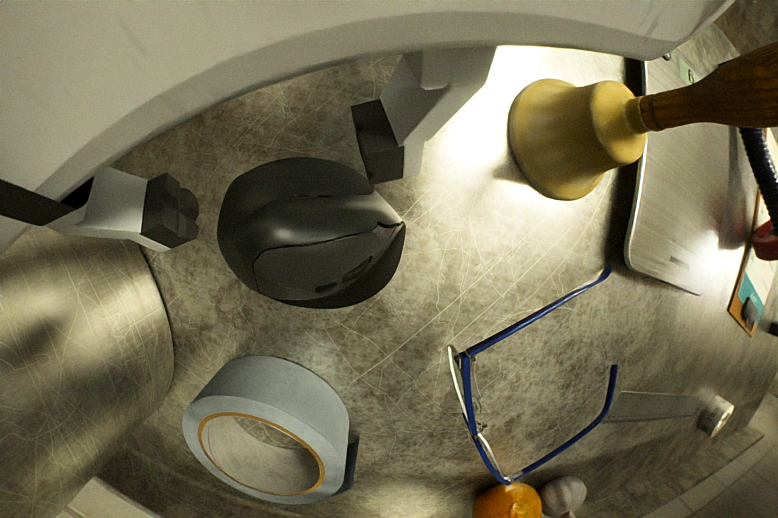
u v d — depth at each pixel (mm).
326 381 168
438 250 156
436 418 177
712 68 131
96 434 74
